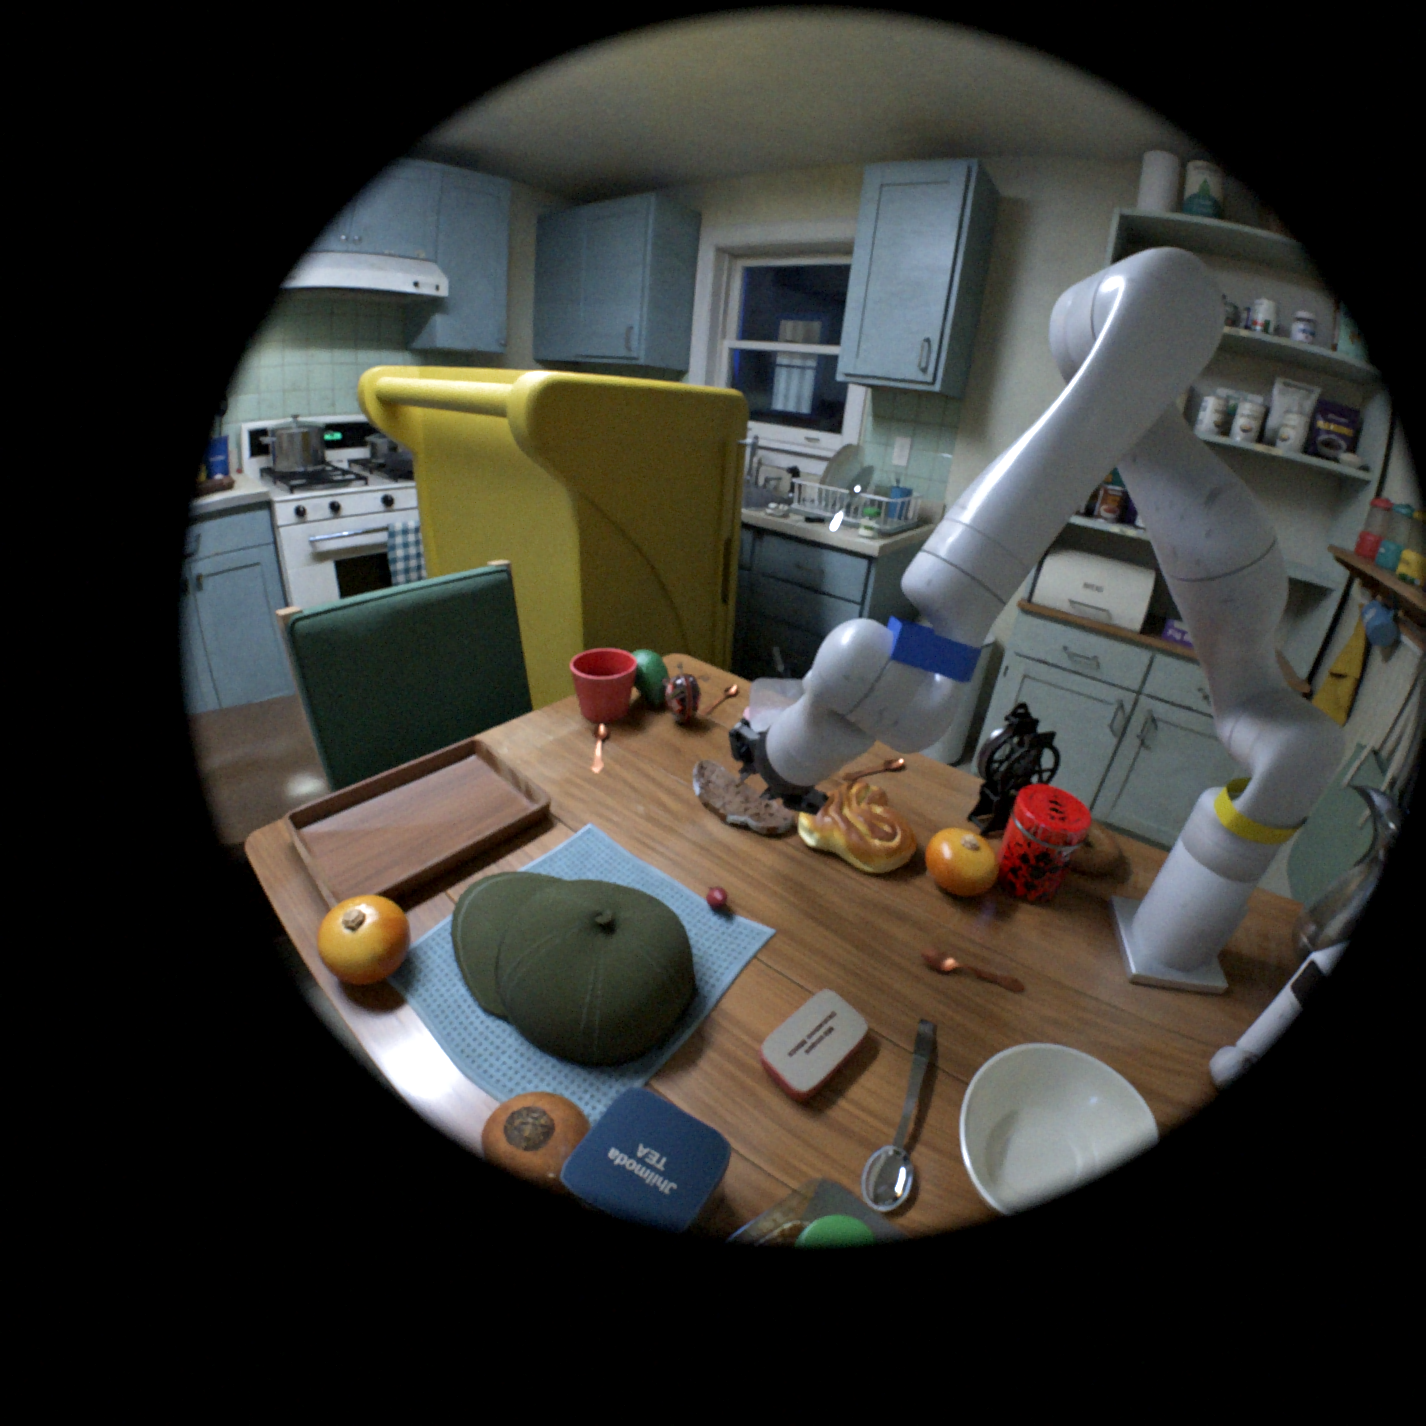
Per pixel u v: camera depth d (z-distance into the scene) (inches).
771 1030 18.56
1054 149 62.32
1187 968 21.25
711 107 63.85
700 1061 17.16
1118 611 64.65
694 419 51.85
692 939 21.69
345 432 81.61
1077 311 13.87
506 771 28.39
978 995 20.68
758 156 78.87
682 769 32.03
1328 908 20.56
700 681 42.20
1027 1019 19.78
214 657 58.98
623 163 84.60
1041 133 58.94
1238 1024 19.21
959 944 22.97
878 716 14.07
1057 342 14.93
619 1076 16.18
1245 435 54.77
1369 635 40.02
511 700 44.28
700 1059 17.23
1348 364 46.79
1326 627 54.19
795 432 100.55
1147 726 65.96
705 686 41.57
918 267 66.70
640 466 48.56
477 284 84.87
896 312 69.80
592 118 67.38
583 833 26.21
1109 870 27.34
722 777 31.05
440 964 18.56
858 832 26.56
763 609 80.35
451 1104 13.94
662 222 87.40
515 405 37.59
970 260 66.47
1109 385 12.45
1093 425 12.69
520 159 82.03
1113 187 61.96
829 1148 14.96
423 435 55.92
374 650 33.75
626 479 47.60
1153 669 64.00
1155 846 70.72
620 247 90.10
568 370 118.38
